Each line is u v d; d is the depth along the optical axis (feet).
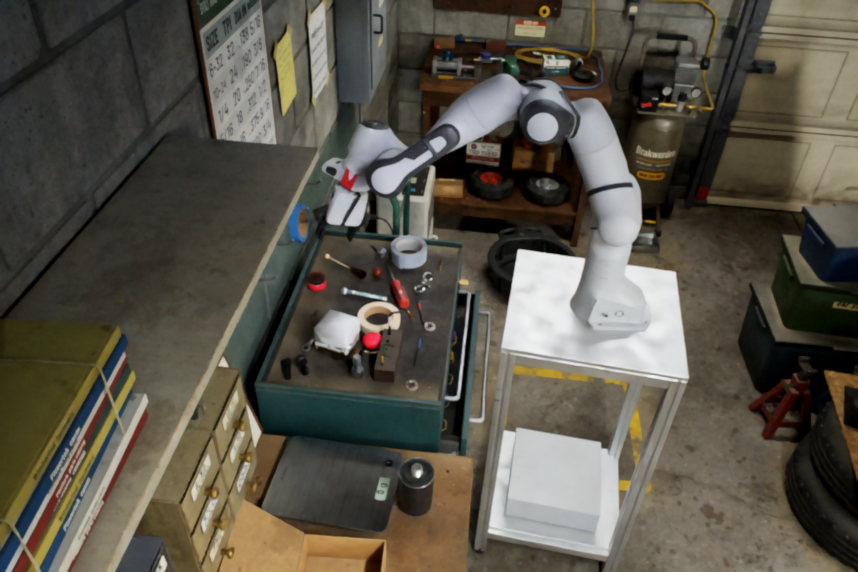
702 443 9.382
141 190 3.552
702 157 13.306
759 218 13.854
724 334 11.116
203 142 3.974
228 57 4.793
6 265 2.817
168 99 4.053
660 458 9.160
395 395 5.610
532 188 12.523
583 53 12.439
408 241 7.096
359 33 7.940
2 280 2.806
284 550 4.546
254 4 5.194
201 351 2.674
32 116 2.868
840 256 8.708
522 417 9.612
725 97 12.828
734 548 8.184
